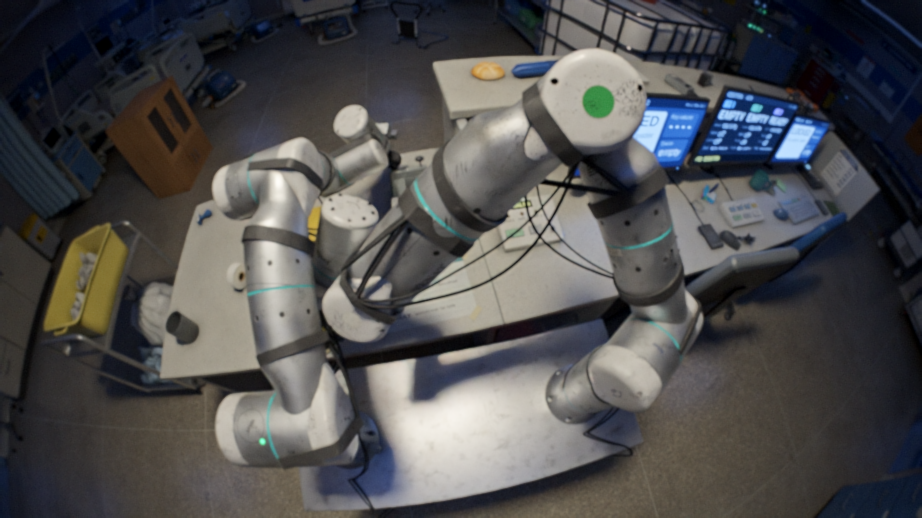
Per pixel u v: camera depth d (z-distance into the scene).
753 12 3.164
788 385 1.432
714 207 1.180
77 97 2.021
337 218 0.477
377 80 2.987
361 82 2.976
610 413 0.756
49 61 1.304
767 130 1.014
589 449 0.709
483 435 0.731
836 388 1.367
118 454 1.046
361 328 0.420
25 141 1.004
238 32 3.619
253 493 1.135
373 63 3.223
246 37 4.275
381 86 2.914
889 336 1.523
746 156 1.134
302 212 0.436
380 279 0.388
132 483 0.980
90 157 2.135
